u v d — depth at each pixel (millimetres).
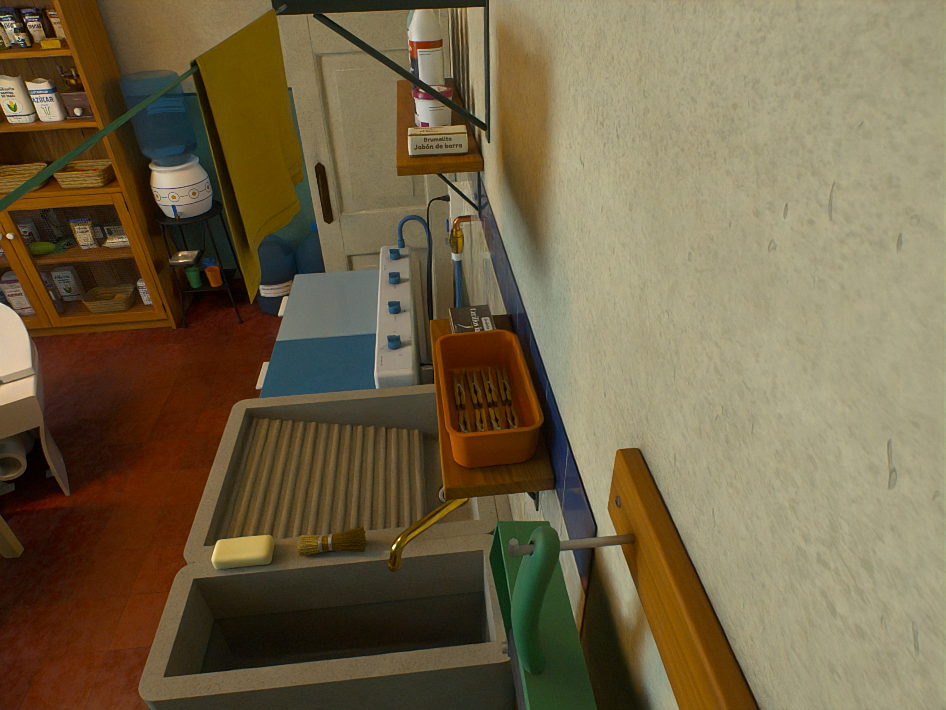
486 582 1098
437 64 1296
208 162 3266
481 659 945
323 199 2131
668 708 382
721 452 284
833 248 194
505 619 627
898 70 162
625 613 462
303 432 1464
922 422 164
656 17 316
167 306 3329
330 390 1612
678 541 338
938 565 162
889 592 181
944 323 154
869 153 175
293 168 829
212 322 3461
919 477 166
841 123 186
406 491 1370
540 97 617
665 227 328
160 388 2971
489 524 1159
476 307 950
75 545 2214
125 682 1802
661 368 350
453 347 831
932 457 161
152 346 3275
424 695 979
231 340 3305
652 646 404
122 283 3590
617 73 383
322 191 2117
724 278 267
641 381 386
